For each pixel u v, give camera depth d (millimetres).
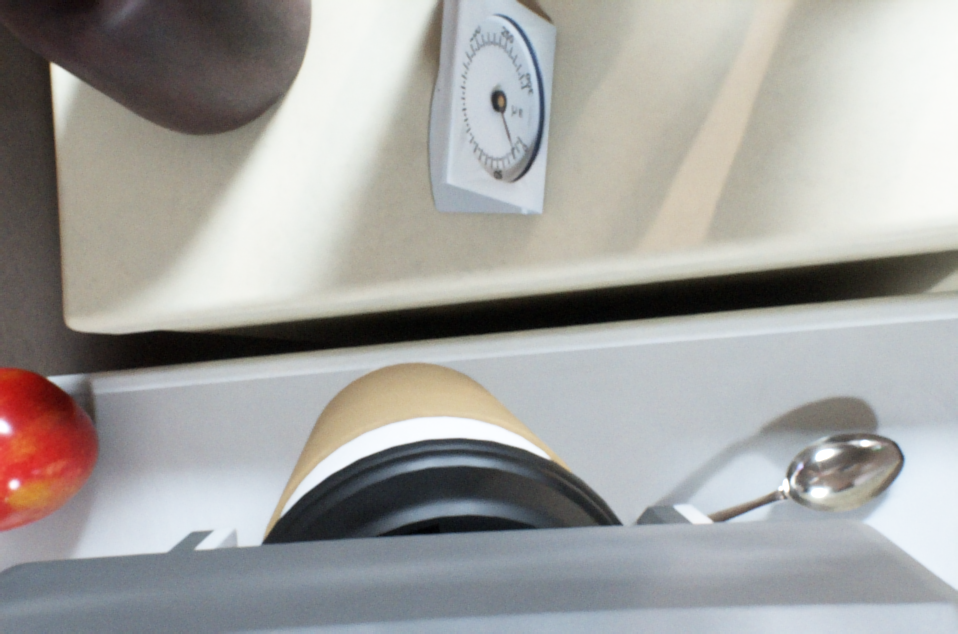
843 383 423
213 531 170
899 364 417
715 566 98
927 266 483
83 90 452
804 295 591
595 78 382
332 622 89
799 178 358
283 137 421
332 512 150
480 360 471
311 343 1216
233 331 550
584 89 383
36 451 474
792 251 362
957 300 412
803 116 359
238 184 426
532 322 643
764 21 365
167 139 438
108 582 102
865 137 352
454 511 143
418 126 403
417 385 203
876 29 354
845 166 353
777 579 95
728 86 367
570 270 382
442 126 333
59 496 488
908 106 349
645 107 376
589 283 447
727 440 435
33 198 798
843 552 101
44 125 819
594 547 104
